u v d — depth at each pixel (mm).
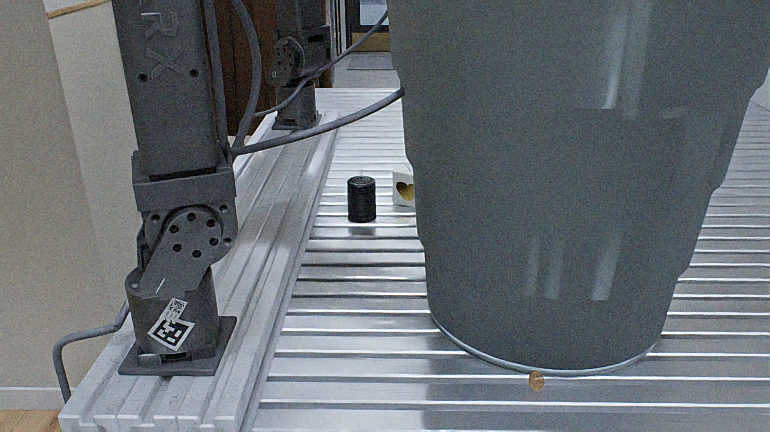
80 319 1636
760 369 530
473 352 546
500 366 535
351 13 6052
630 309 497
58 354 503
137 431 434
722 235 750
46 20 1325
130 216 1725
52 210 1508
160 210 419
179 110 403
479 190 457
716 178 461
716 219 789
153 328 454
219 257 447
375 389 512
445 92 443
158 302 445
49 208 1506
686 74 387
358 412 489
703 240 748
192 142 414
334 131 1018
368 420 481
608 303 485
